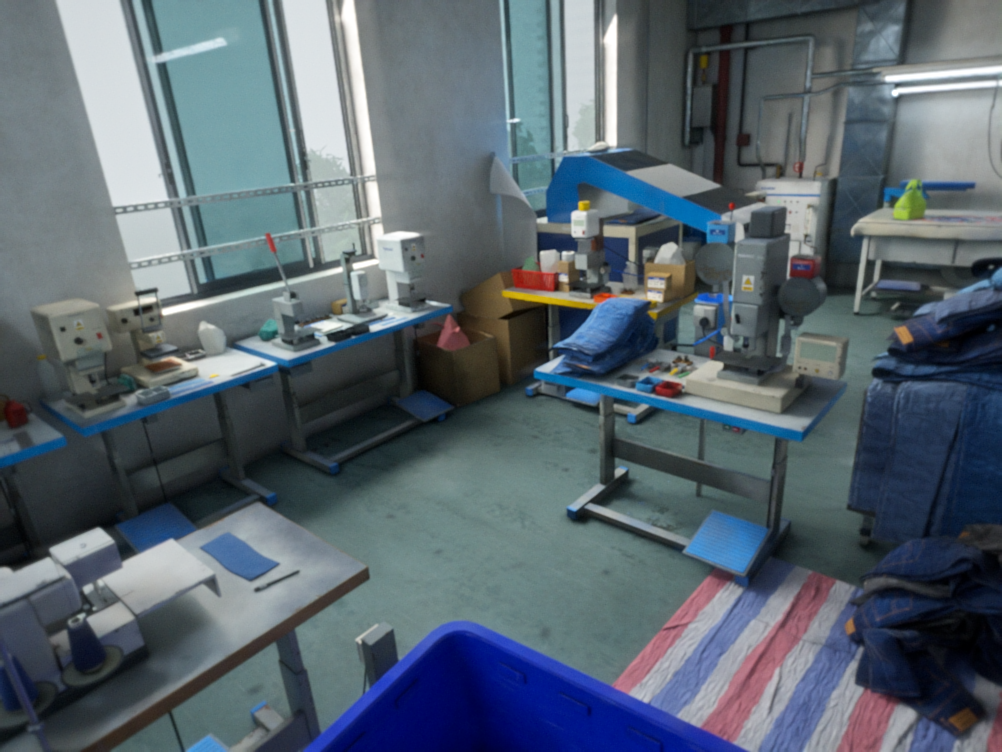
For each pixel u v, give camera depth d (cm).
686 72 695.8
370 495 350.7
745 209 429.3
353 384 442.9
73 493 323.7
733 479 290.6
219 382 308.1
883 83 583.7
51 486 315.6
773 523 276.9
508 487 349.4
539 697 135.0
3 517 303.0
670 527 306.4
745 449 372.2
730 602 257.1
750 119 695.3
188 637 149.3
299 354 340.5
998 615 204.8
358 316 393.4
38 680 128.4
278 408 402.4
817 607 251.6
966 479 244.7
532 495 340.4
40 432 265.6
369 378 452.4
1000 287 236.0
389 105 420.7
